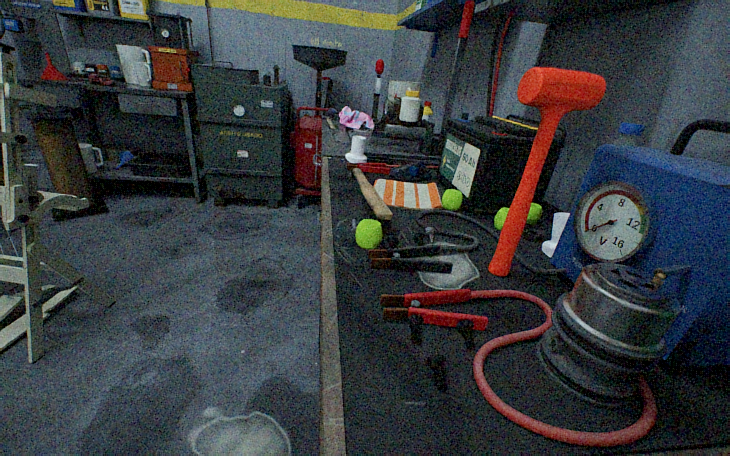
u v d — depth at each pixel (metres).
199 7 2.555
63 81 2.202
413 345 0.346
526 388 0.311
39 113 2.086
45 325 1.389
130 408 1.107
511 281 0.479
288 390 1.226
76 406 1.095
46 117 2.003
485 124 0.786
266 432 1.079
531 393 0.306
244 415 1.124
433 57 1.776
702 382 0.339
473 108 1.302
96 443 1.000
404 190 0.782
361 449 0.246
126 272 1.767
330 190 0.757
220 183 2.571
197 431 1.061
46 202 1.173
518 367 0.333
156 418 1.085
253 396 1.190
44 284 1.618
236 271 1.874
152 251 1.974
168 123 2.908
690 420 0.297
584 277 0.298
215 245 2.107
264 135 2.445
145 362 1.274
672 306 0.266
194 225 2.323
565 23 0.823
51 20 2.472
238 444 1.037
